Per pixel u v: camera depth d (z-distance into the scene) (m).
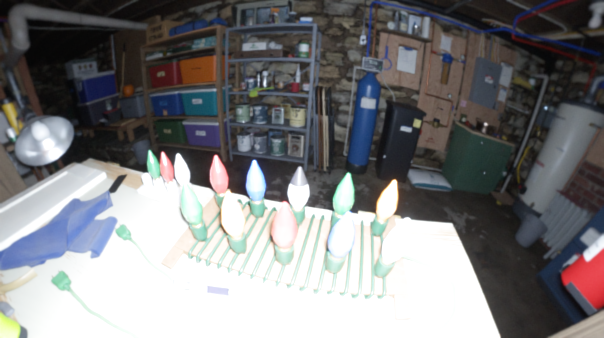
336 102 2.306
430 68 1.791
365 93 1.824
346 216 0.191
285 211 0.200
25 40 0.557
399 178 2.113
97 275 0.183
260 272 0.238
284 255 0.225
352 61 2.036
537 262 0.960
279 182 2.022
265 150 2.316
